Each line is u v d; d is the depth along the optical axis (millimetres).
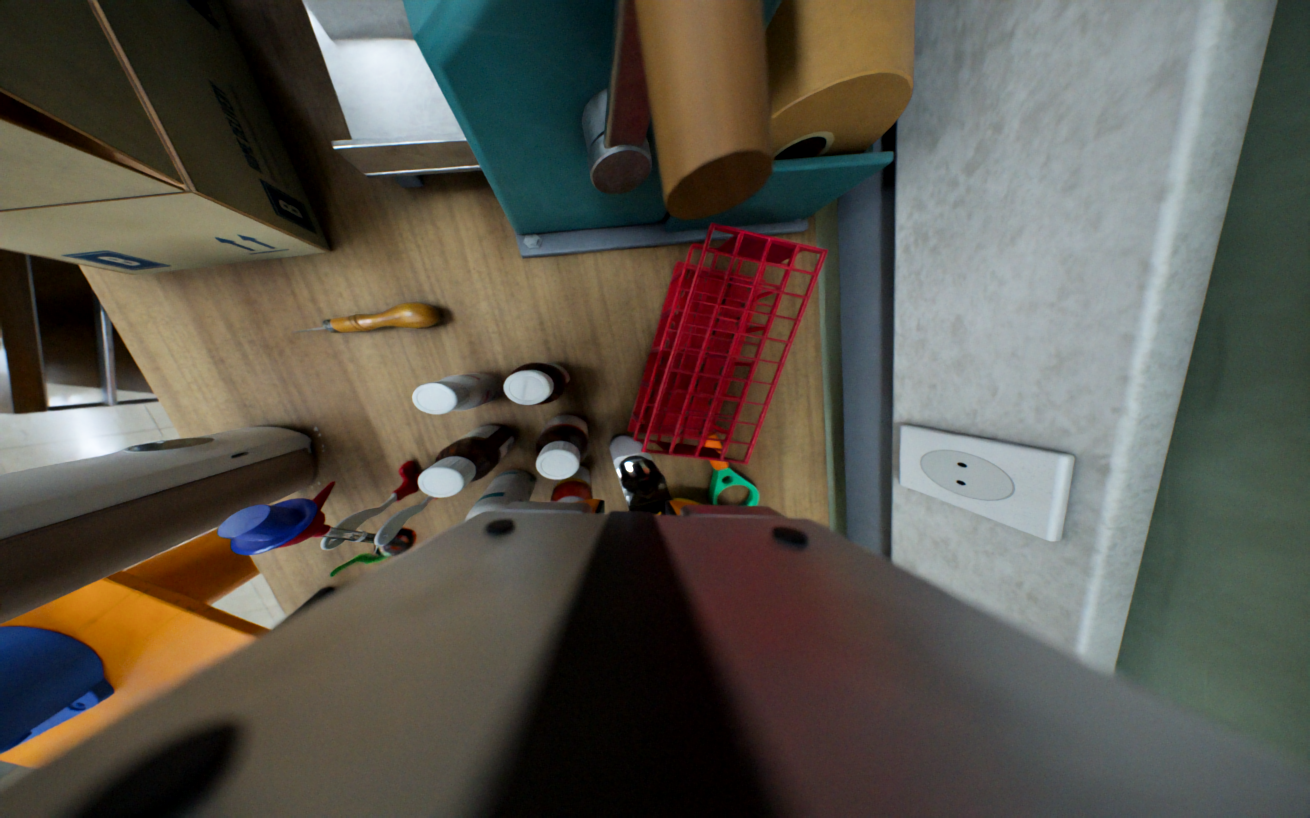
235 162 176
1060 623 177
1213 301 133
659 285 265
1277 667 138
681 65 53
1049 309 154
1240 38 105
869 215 241
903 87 141
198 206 162
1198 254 122
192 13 175
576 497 221
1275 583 134
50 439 986
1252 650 143
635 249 257
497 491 235
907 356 226
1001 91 153
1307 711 134
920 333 214
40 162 121
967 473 199
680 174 59
